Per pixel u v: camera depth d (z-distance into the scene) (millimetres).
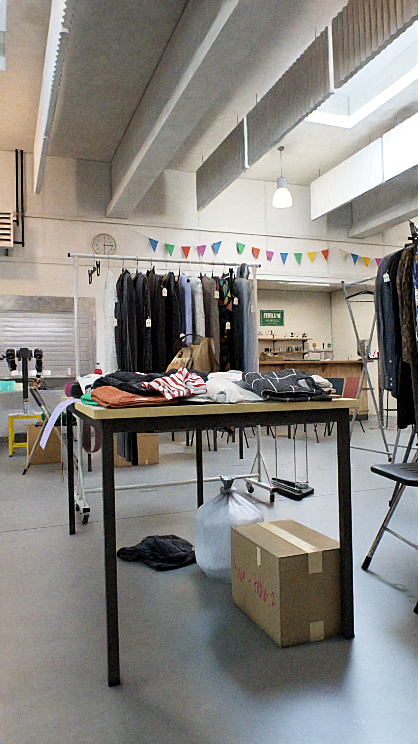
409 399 2886
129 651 1602
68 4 3647
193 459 5511
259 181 9122
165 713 1295
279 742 1179
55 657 1575
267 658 1542
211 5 4228
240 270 3526
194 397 1533
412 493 3656
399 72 6332
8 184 7698
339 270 9661
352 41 4552
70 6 3667
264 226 9142
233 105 6601
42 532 2921
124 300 3233
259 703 1326
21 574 2277
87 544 2686
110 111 6670
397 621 1752
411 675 1430
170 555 2362
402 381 2861
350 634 1645
